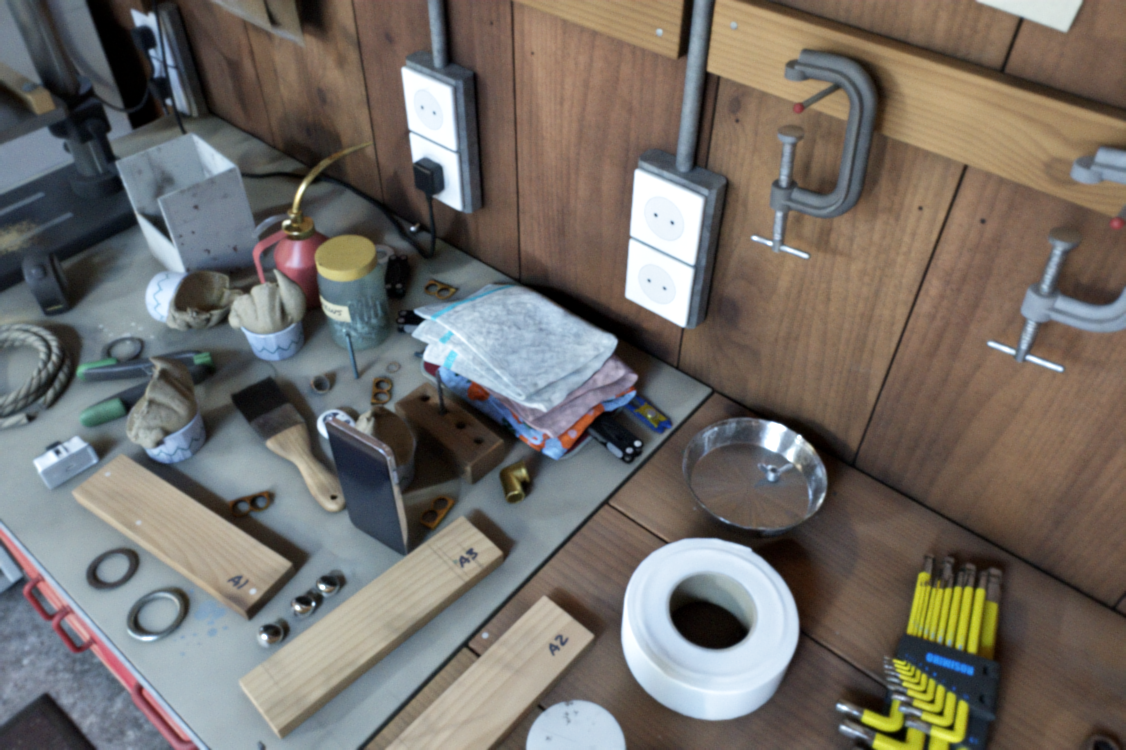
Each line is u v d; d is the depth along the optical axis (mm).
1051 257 673
